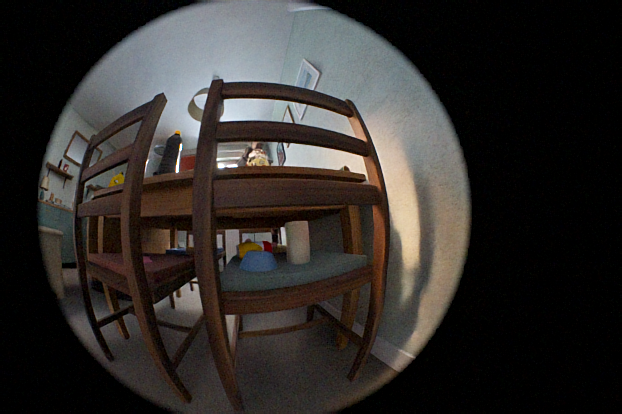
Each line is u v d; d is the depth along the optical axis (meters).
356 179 0.378
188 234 1.225
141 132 0.184
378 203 0.215
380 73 0.127
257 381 0.201
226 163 2.538
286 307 0.206
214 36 0.460
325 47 0.268
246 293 0.226
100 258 0.214
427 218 0.141
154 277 0.227
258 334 0.345
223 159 2.497
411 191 0.196
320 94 0.232
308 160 0.894
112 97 0.620
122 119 0.195
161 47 0.370
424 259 0.134
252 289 0.236
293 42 0.496
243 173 0.349
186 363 0.250
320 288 0.216
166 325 0.323
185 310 0.725
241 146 2.521
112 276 0.186
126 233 0.165
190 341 0.273
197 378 0.182
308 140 0.212
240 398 0.094
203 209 0.179
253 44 0.624
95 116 0.661
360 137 0.238
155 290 0.203
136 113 0.198
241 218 1.108
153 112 0.193
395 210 0.266
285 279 0.241
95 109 0.552
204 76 0.990
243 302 0.205
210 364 0.278
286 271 0.268
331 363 0.219
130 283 0.156
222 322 0.165
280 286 0.239
